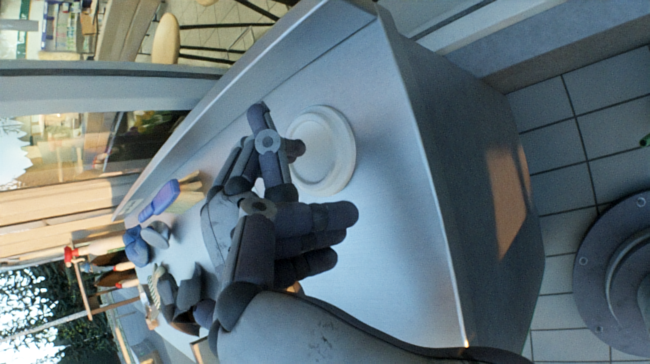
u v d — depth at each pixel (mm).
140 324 7109
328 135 277
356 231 290
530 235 620
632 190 654
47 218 934
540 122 824
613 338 670
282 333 76
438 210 232
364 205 280
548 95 793
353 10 221
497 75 661
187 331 604
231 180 198
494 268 369
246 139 236
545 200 843
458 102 400
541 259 702
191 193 496
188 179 526
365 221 282
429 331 248
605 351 717
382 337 80
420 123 239
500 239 414
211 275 547
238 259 102
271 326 78
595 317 711
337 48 275
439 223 232
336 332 77
